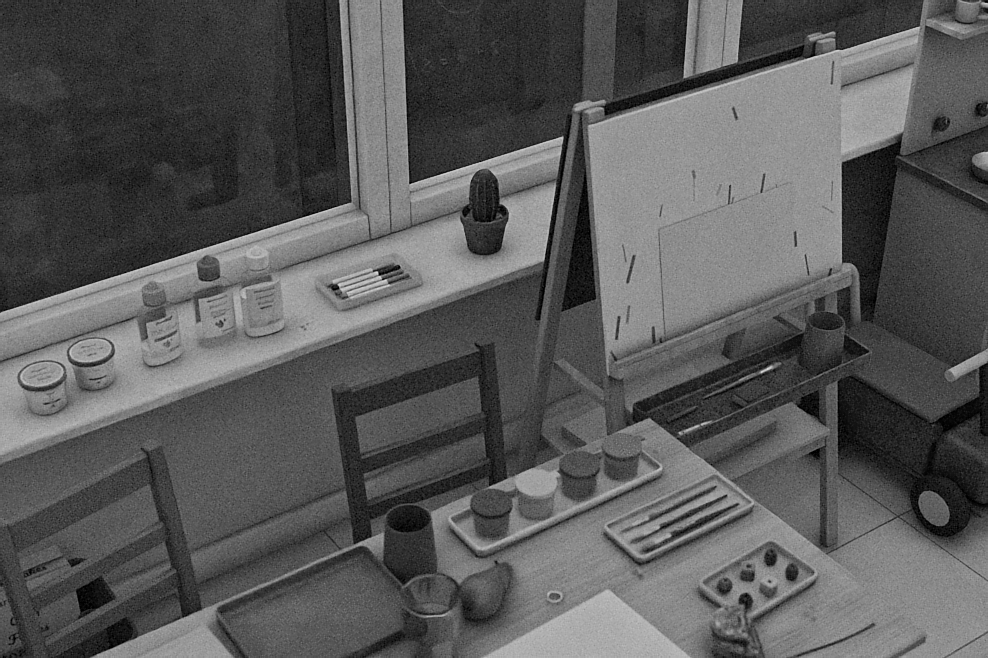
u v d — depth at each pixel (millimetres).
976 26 3041
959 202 3162
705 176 2534
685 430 2576
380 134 2780
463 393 3164
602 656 2031
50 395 2407
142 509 2824
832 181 2706
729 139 2538
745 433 2857
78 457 2687
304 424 2954
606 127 2386
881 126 3283
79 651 2701
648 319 2564
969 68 3236
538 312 2686
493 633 2071
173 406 2753
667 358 2583
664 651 2038
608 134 2393
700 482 2320
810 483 3213
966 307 3241
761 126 2569
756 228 2636
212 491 2901
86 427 2419
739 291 2661
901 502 3159
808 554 2198
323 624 2083
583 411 2960
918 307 3362
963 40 3179
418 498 2572
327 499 3071
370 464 2499
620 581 2155
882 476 3231
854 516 3123
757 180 2603
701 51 3170
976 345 3252
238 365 2543
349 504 2523
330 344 2627
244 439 2885
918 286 3341
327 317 2664
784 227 2673
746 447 2861
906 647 2048
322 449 3012
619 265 2491
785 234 2680
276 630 2074
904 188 3281
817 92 2617
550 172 3068
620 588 2143
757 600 2116
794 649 2041
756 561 2183
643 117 2421
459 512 2255
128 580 2875
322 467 3035
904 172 3266
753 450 2854
